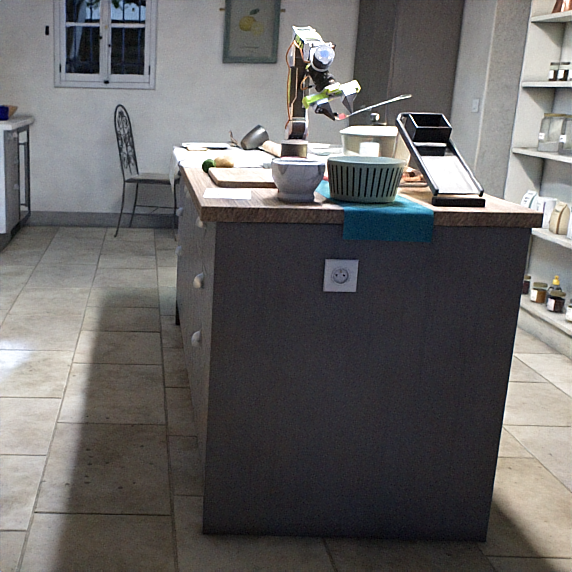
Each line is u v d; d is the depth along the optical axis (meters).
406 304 1.942
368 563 1.999
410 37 5.263
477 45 4.993
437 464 2.050
